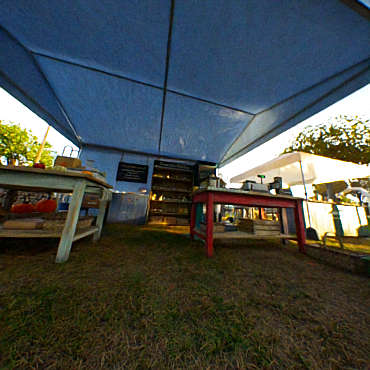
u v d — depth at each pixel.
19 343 0.409
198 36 1.406
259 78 1.859
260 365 0.390
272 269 1.075
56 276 0.785
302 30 1.212
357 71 1.478
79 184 1.099
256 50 1.456
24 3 1.317
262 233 1.670
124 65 2.013
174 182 3.947
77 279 0.770
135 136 3.424
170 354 0.403
